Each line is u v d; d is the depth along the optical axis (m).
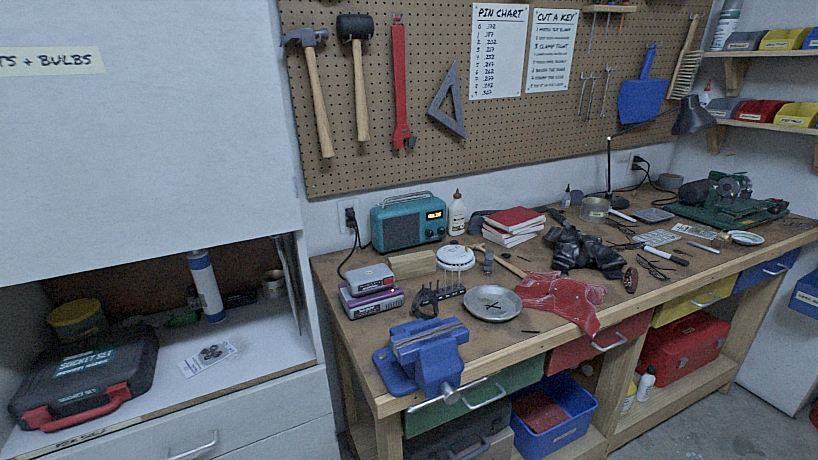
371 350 0.828
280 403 0.889
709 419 1.646
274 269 1.191
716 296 1.186
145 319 1.033
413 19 1.061
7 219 0.545
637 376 1.623
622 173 1.749
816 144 1.317
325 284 1.078
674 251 1.199
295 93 1.006
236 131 0.627
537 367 0.942
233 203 0.670
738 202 1.367
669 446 1.538
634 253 1.198
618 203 1.548
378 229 1.172
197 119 0.597
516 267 1.137
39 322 0.904
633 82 1.447
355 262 1.191
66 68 0.510
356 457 1.404
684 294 1.133
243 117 0.624
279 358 0.909
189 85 0.576
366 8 0.999
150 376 0.838
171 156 0.602
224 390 0.833
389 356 0.790
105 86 0.534
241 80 0.602
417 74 1.128
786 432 1.581
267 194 0.689
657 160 1.823
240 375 0.863
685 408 1.700
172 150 0.599
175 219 0.640
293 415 0.921
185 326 1.030
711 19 1.603
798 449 1.513
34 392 0.745
